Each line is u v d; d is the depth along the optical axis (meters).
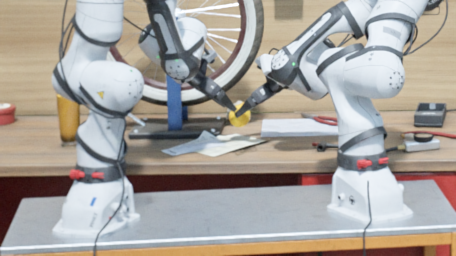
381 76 3.006
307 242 2.959
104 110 2.981
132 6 3.937
